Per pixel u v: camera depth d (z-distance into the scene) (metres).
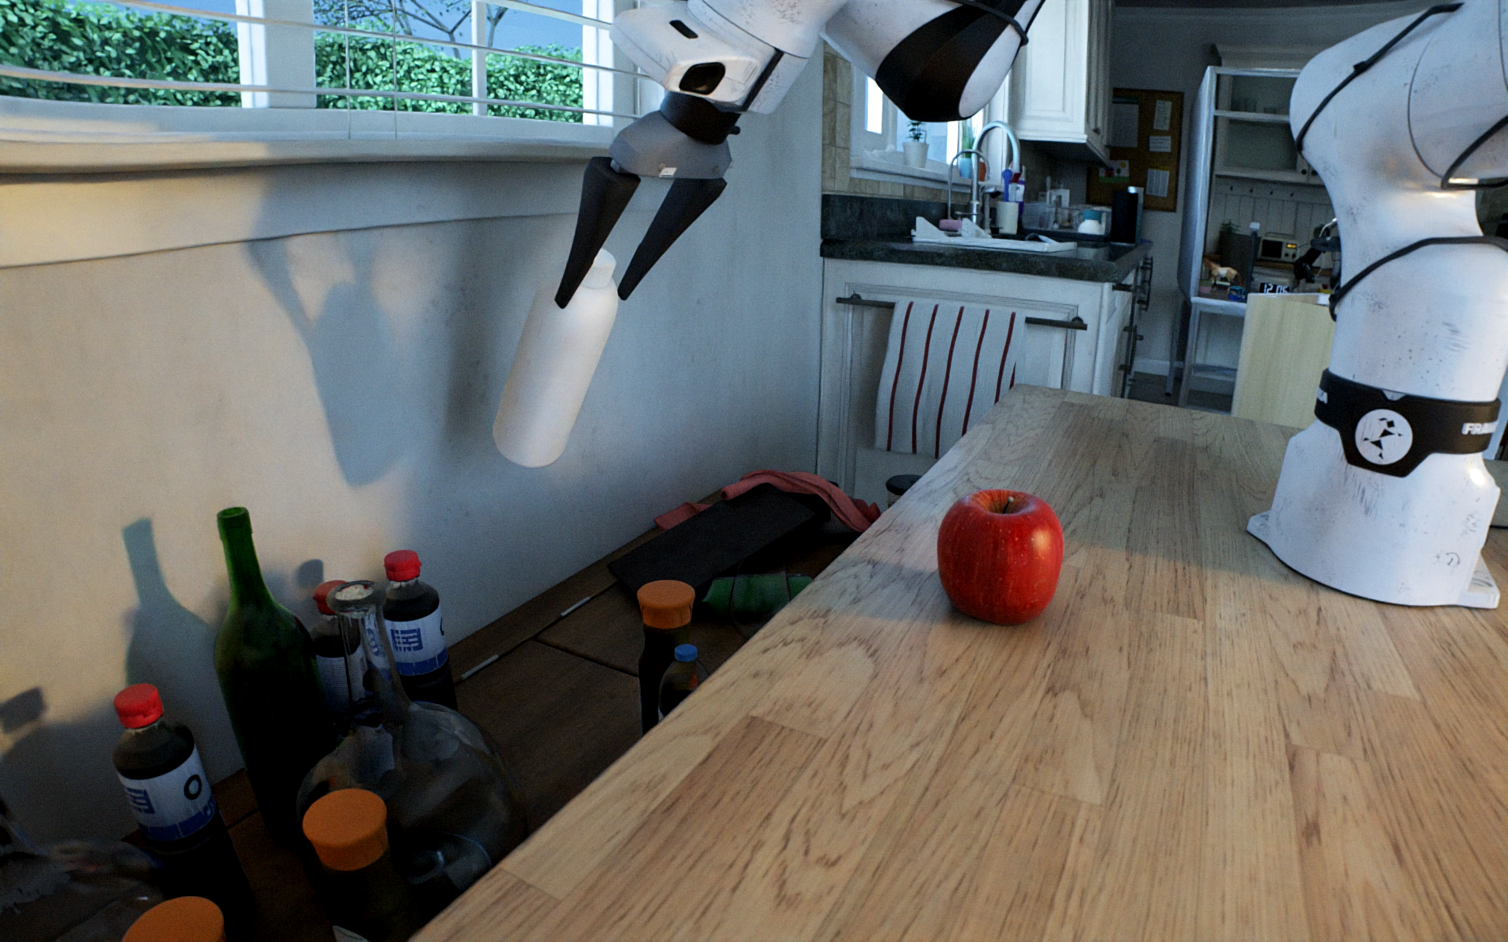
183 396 0.649
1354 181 0.455
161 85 0.477
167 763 0.500
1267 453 0.797
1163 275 4.955
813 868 0.287
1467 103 0.379
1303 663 0.403
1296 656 0.411
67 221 0.521
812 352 1.845
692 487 1.480
